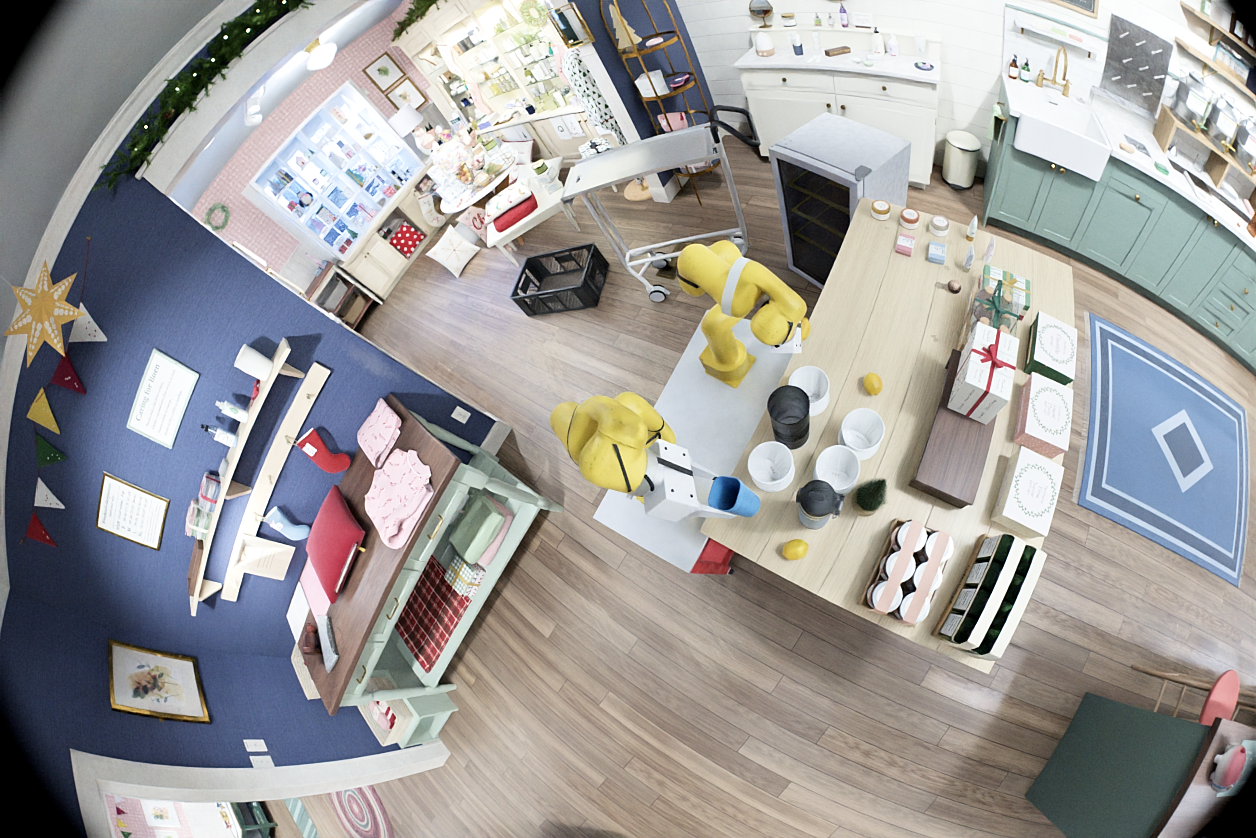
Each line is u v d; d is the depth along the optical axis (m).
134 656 0.562
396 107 3.496
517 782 1.508
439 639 1.822
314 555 1.334
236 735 0.776
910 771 0.958
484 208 3.225
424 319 3.576
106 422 0.601
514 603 1.998
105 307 0.519
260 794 0.620
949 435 0.811
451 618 1.851
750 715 1.360
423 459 1.447
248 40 0.533
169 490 0.898
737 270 0.768
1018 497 0.674
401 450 1.492
